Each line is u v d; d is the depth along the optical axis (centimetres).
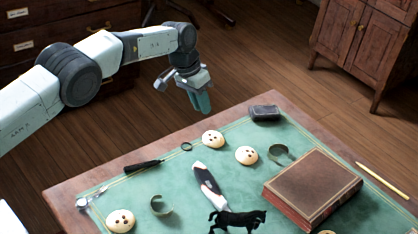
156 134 255.3
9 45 212.8
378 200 136.1
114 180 131.4
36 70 98.3
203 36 326.5
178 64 127.2
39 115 96.5
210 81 131.1
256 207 129.7
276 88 294.0
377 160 258.4
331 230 127.1
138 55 111.2
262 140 148.3
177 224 123.3
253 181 136.1
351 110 286.0
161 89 128.2
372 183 140.4
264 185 129.9
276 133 151.2
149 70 293.9
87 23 229.9
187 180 133.9
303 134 152.2
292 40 333.8
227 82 293.4
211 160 140.2
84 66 97.9
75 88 98.7
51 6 214.2
